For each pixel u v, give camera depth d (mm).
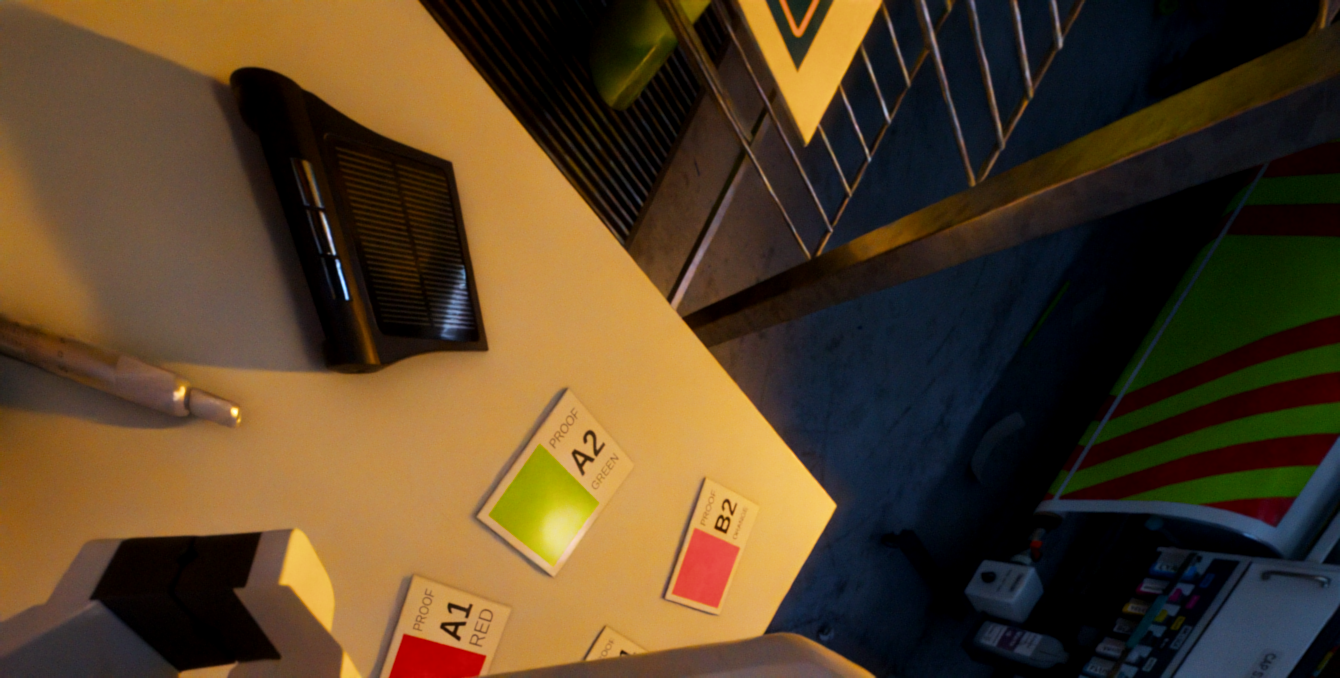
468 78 215
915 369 1647
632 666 61
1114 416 1483
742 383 1326
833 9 366
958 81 1312
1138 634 1249
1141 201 255
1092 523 2900
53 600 66
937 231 321
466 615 304
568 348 278
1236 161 225
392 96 206
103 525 210
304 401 228
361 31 195
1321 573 1105
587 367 287
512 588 315
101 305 187
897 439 1736
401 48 202
